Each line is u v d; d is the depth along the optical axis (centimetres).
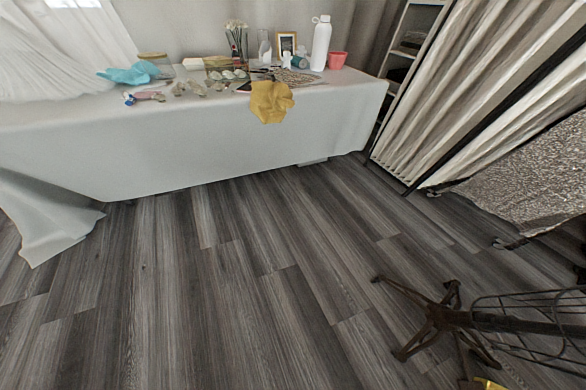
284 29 135.7
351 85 99.1
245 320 84.5
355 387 70.6
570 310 88.7
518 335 49.4
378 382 71.6
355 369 74.0
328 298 90.9
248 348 77.9
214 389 69.8
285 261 103.1
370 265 102.2
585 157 73.2
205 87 95.0
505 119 76.2
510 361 76.2
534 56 62.5
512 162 92.2
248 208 127.7
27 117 70.8
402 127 118.7
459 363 75.6
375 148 137.9
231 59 100.8
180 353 76.6
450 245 110.9
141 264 101.0
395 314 86.8
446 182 133.6
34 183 87.9
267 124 101.6
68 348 77.2
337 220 121.9
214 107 83.9
